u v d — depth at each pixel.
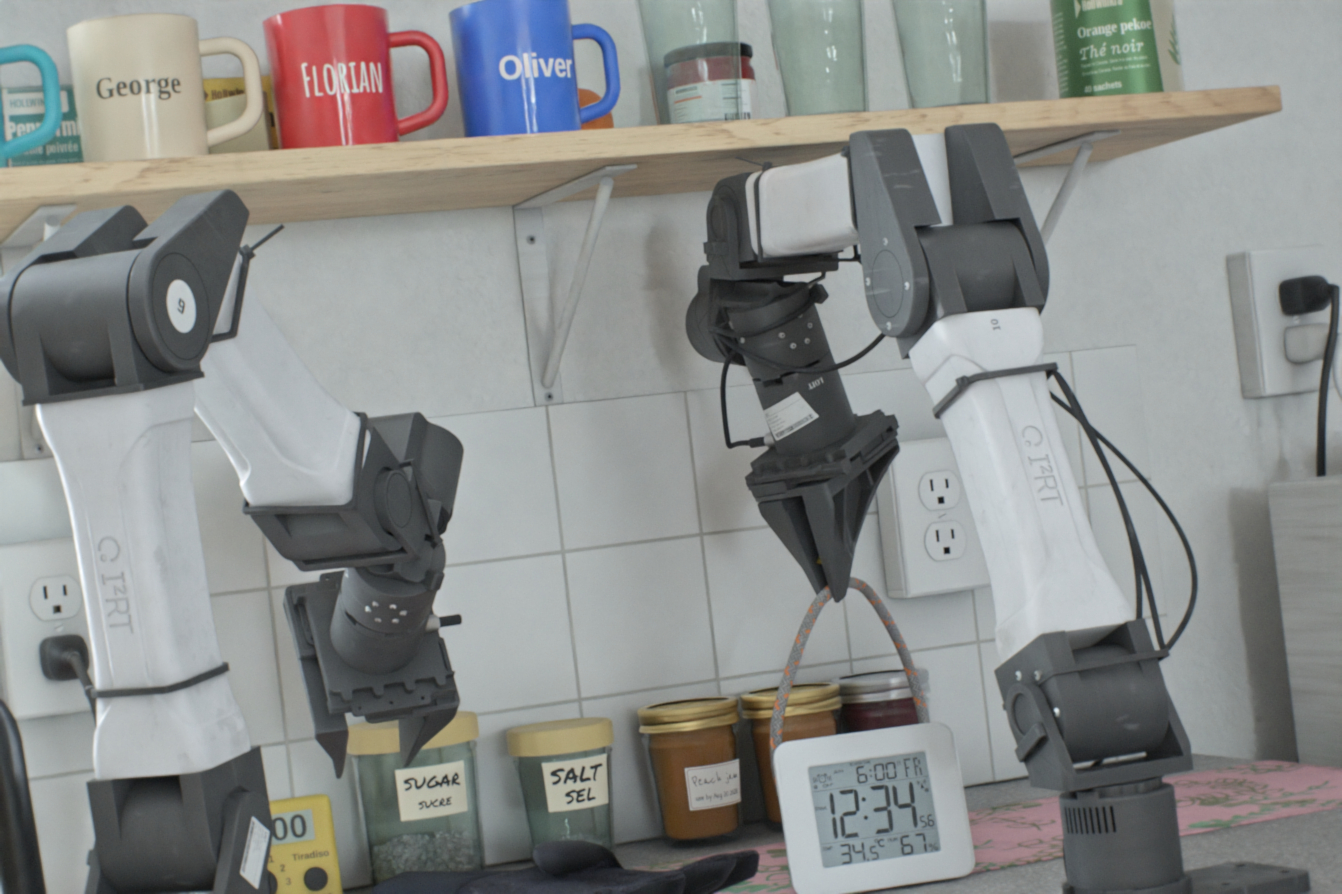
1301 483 2.038
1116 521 2.123
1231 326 2.178
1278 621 2.180
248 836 1.353
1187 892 1.453
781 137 1.773
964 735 2.067
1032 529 1.495
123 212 1.416
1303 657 2.056
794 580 2.023
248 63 1.718
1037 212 2.120
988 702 2.075
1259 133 2.196
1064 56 1.951
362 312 1.925
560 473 1.962
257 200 1.746
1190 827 1.741
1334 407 2.208
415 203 1.874
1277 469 2.186
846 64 2.068
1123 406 2.130
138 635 1.339
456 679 1.927
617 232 1.996
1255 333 2.151
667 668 1.984
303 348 1.908
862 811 1.647
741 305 1.803
